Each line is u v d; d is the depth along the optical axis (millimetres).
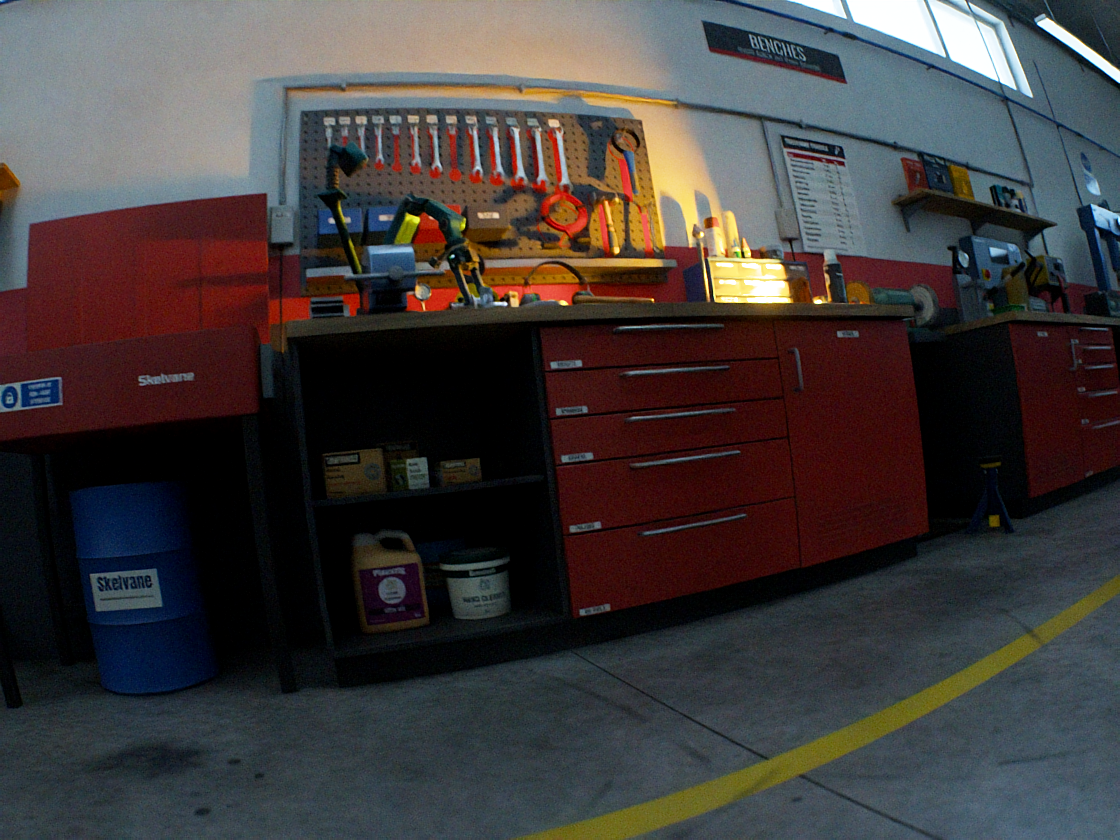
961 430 2872
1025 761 750
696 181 2798
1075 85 4509
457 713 1383
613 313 1820
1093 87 4711
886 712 1065
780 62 3052
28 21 1807
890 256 3186
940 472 3015
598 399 1831
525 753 1145
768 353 2036
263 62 2192
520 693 1488
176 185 2068
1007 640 1249
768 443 2011
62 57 1882
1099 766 654
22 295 1840
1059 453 2628
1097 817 548
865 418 2161
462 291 1786
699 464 1923
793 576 2087
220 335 1560
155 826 816
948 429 2948
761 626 1785
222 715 1379
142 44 2012
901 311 2215
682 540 1888
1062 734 782
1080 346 2785
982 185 3594
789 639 1622
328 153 1598
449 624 1798
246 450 1577
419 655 1677
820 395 2097
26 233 1847
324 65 2277
